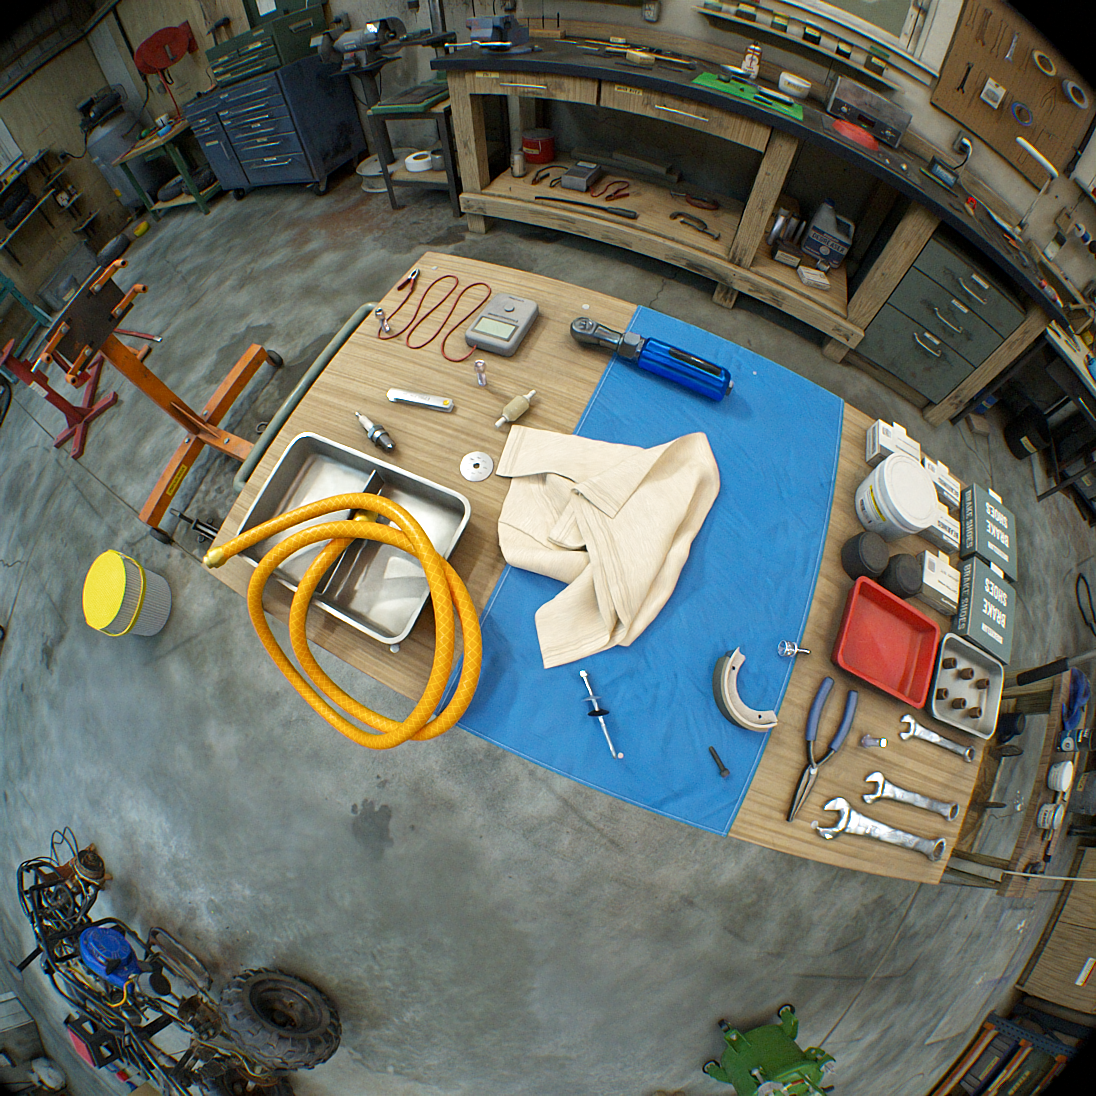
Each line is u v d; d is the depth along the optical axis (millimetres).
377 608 472
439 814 1124
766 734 422
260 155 1649
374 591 477
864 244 1332
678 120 916
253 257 1839
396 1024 902
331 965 969
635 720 433
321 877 1063
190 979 770
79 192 1559
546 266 1670
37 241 1529
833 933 931
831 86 715
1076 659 529
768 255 1381
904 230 841
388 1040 877
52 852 989
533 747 429
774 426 523
